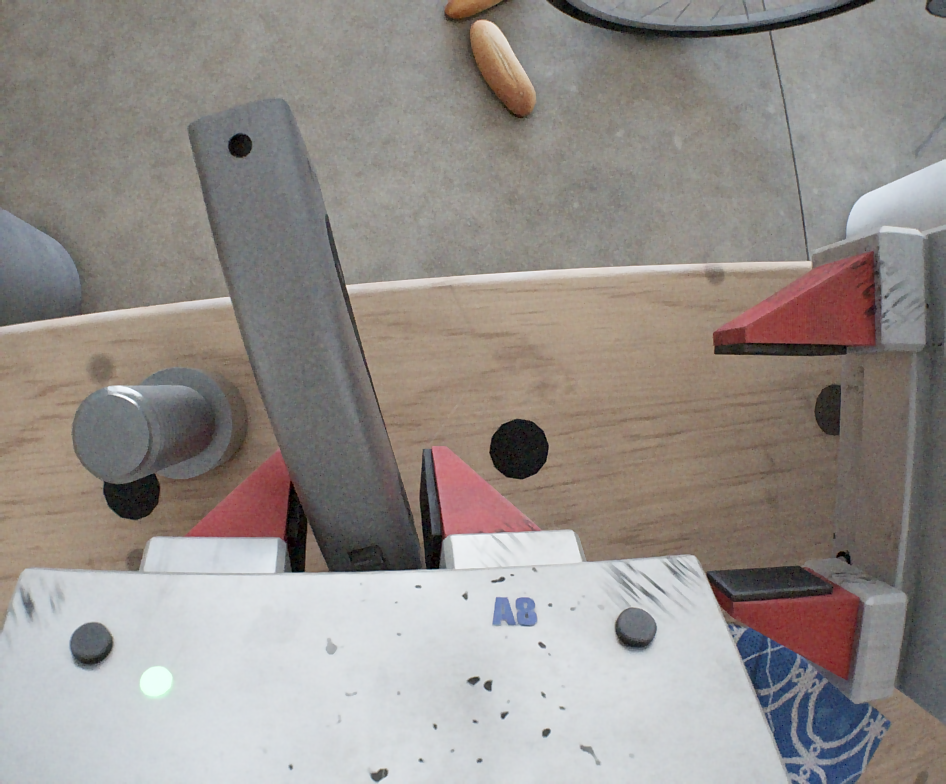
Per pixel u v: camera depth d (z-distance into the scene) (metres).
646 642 0.085
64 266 0.929
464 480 0.134
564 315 0.194
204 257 1.023
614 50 1.120
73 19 0.960
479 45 1.041
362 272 1.065
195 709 0.071
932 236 0.119
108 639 0.075
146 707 0.070
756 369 0.205
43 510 0.172
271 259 0.098
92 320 0.173
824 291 0.121
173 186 1.009
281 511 0.120
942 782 0.231
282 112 0.095
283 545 0.110
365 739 0.072
